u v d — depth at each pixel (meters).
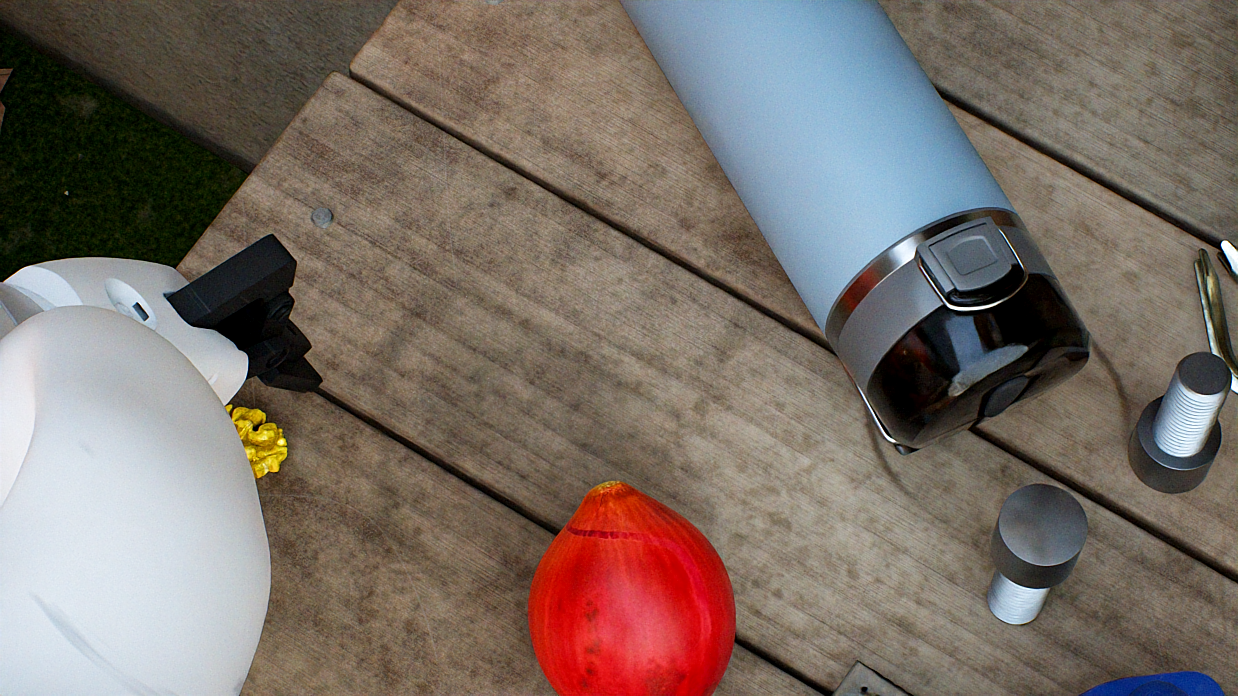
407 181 1.240
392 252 1.226
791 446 1.197
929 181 1.145
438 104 1.255
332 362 1.204
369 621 1.160
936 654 1.163
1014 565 1.117
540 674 1.154
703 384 1.207
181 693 0.767
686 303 1.222
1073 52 1.278
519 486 1.185
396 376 1.203
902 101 1.164
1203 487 1.197
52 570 0.757
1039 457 1.201
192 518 0.790
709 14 1.190
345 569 1.168
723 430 1.199
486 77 1.261
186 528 0.785
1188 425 1.159
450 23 1.272
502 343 1.211
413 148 1.246
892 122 1.157
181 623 0.771
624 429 1.197
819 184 1.154
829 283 1.151
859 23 1.182
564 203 1.239
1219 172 1.257
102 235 2.180
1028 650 1.166
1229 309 1.231
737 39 1.182
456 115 1.253
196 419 0.835
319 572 1.167
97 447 0.786
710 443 1.196
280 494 1.180
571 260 1.228
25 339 0.840
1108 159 1.257
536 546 1.175
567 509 1.182
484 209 1.236
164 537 0.778
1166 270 1.237
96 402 0.801
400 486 1.183
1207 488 1.197
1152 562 1.183
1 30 2.247
